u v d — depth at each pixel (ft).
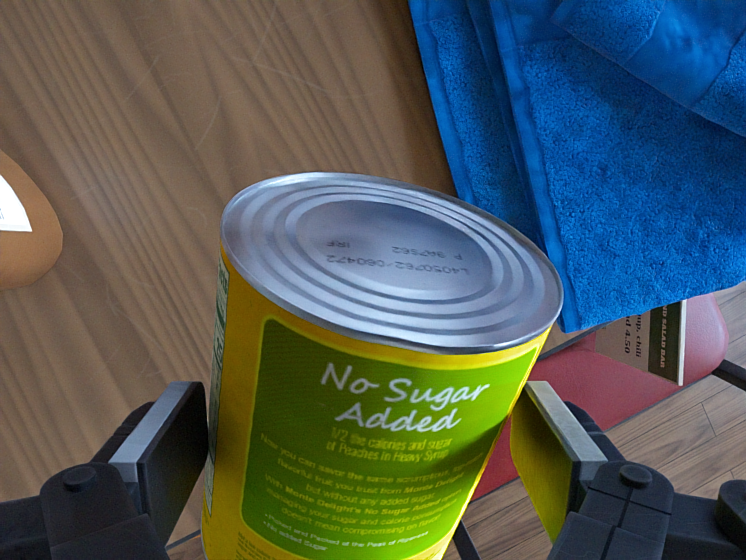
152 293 0.877
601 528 0.229
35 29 0.843
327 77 0.876
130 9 0.851
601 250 0.874
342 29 0.874
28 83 0.846
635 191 0.873
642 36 0.803
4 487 0.878
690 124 0.873
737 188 0.884
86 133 0.856
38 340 0.869
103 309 0.873
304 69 0.873
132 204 0.867
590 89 0.859
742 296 3.534
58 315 0.869
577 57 0.855
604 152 0.866
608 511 0.264
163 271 0.876
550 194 0.864
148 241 0.872
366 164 0.888
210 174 0.873
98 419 0.882
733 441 3.586
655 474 0.294
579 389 1.940
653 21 0.801
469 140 0.873
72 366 0.875
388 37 0.879
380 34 0.878
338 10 0.872
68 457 0.882
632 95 0.864
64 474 0.290
